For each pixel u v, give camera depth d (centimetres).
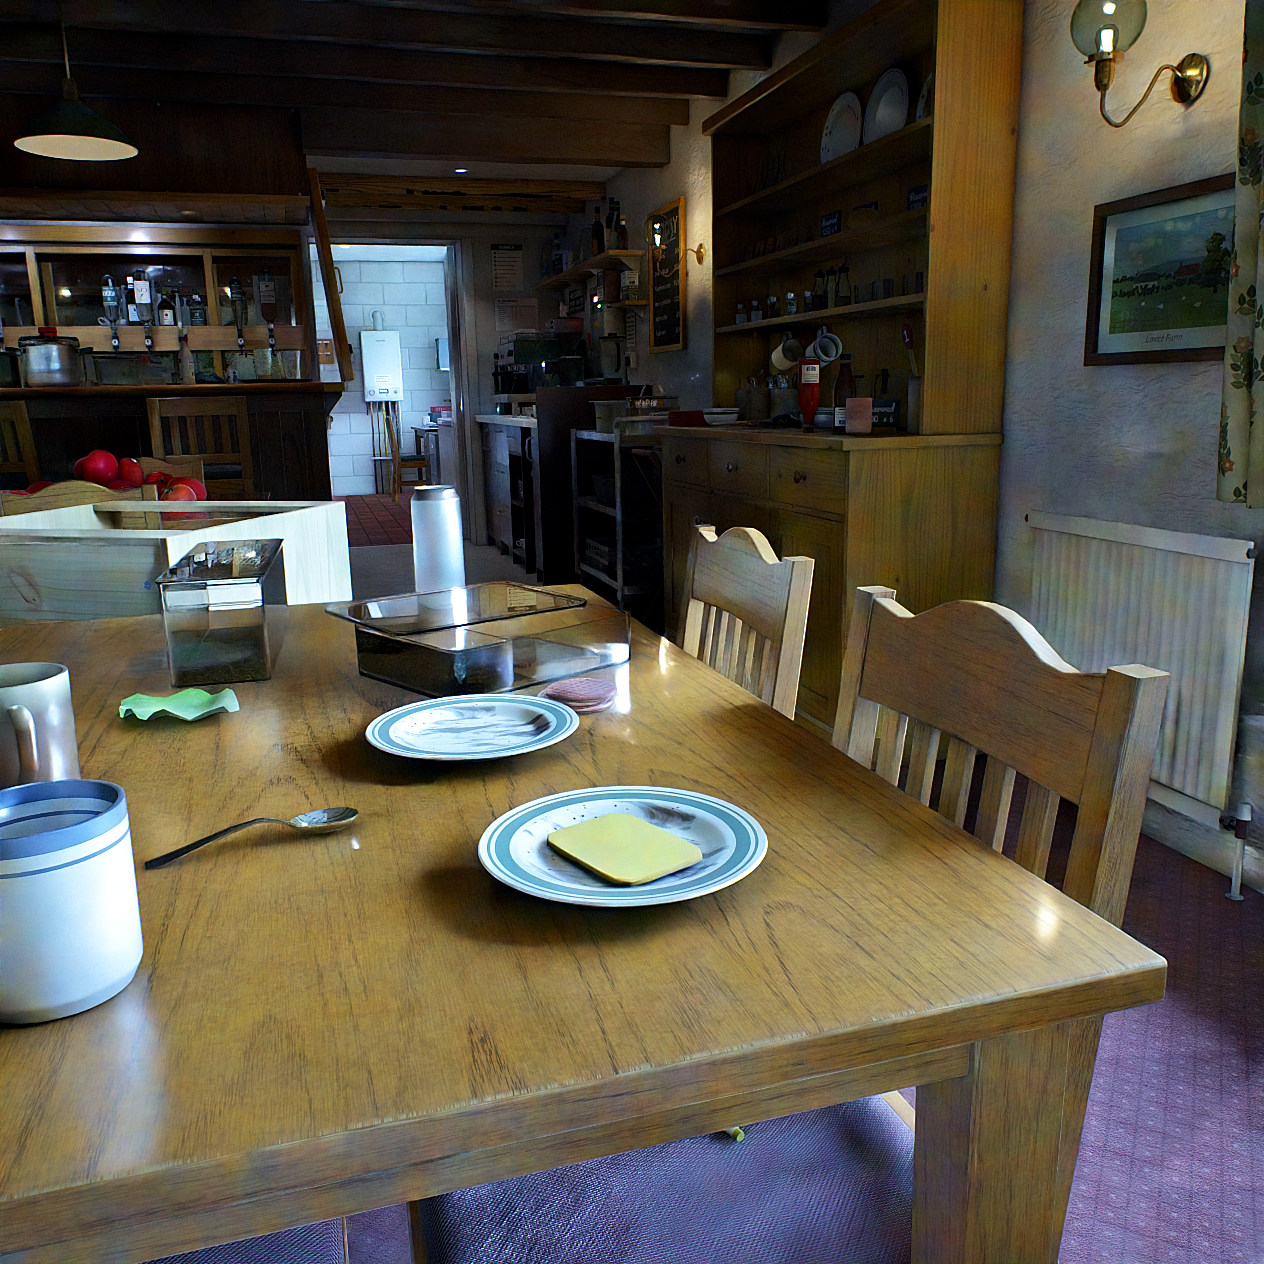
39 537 185.3
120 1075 46.9
